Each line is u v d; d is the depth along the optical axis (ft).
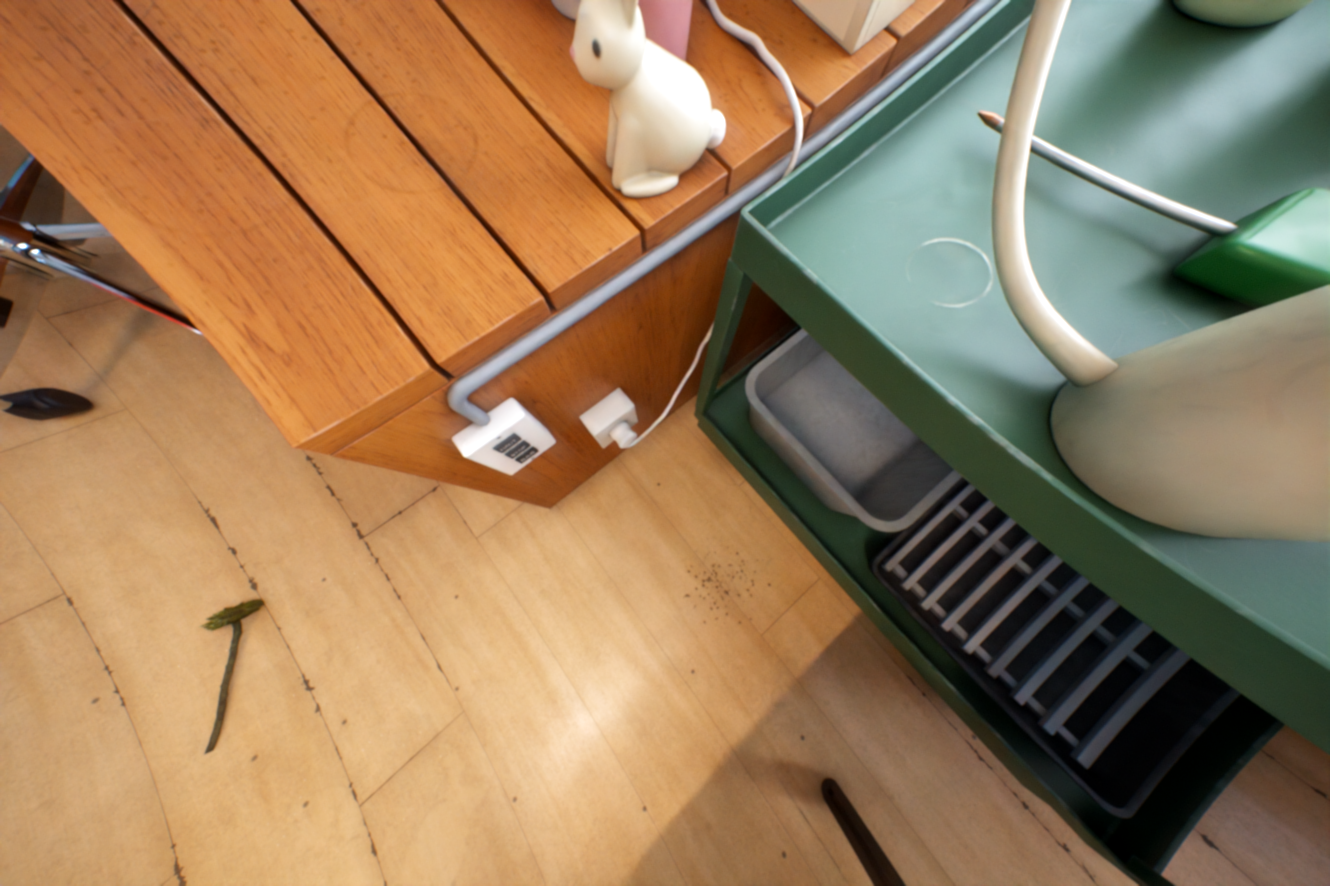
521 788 2.375
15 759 2.485
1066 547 0.810
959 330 0.953
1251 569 0.812
